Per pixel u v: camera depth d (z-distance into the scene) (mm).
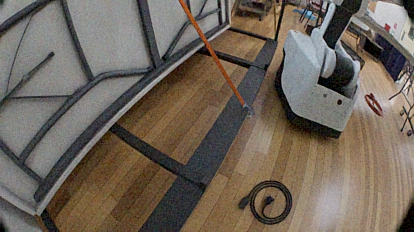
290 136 833
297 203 589
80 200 560
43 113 363
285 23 2260
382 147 722
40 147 364
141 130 847
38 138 338
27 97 284
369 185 561
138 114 919
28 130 314
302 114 766
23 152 286
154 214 431
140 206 590
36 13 228
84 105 515
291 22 2378
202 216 578
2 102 199
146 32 652
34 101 323
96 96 555
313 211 549
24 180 291
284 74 904
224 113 703
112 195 607
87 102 524
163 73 817
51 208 485
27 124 308
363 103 1051
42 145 372
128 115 912
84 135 518
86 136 520
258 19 2211
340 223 470
